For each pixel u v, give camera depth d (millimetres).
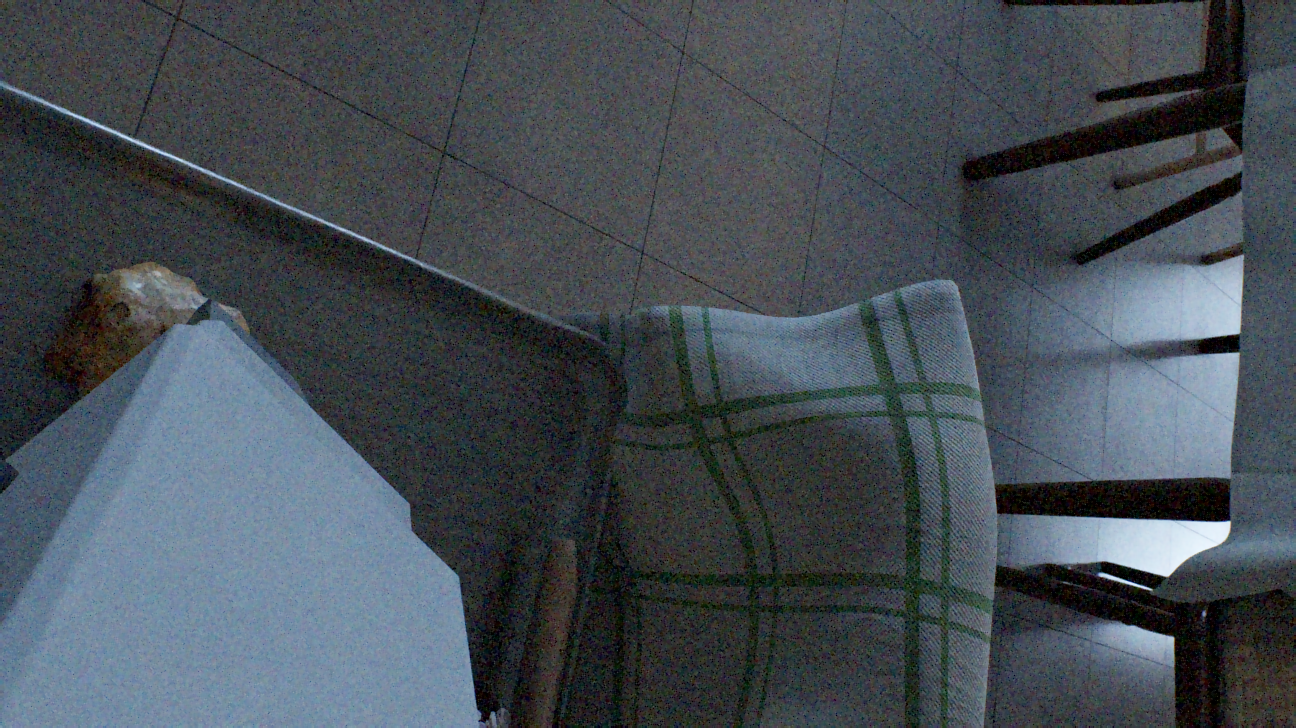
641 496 344
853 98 1889
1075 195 2372
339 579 92
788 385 319
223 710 65
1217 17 1852
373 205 1269
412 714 86
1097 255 2312
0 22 1034
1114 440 2374
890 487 298
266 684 71
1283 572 1335
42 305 256
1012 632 2041
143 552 69
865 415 306
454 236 1336
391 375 313
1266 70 1616
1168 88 2312
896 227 1933
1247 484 1432
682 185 1599
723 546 338
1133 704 2311
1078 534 2234
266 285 292
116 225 269
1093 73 2486
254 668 71
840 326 333
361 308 309
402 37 1317
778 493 323
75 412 100
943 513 291
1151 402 2507
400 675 89
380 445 309
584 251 1467
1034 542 2122
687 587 351
